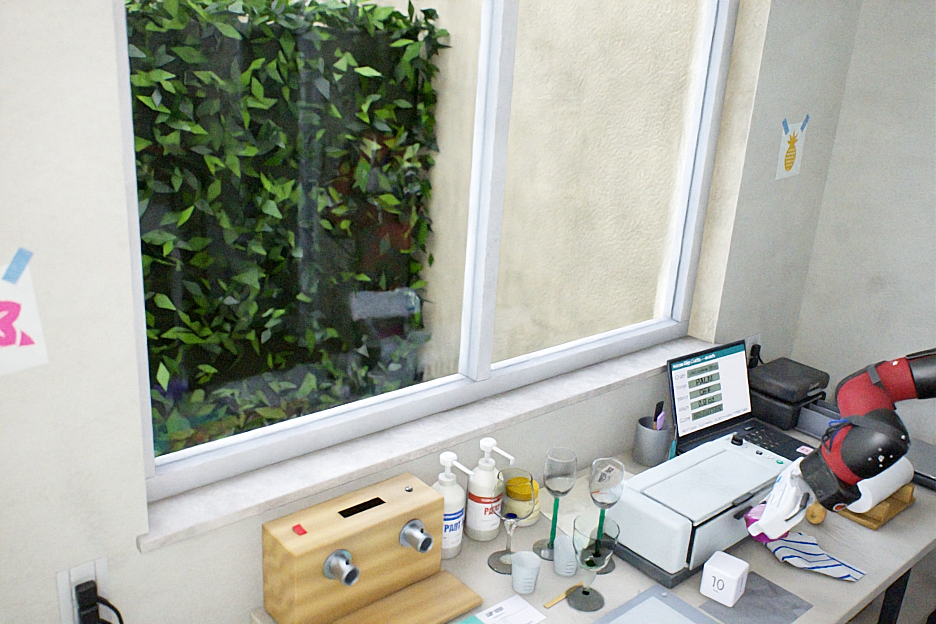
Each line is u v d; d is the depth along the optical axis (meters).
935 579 2.158
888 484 1.820
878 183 2.273
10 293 1.049
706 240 2.188
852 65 2.273
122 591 1.274
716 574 1.509
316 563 1.328
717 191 2.140
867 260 2.330
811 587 1.582
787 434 2.198
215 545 1.362
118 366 1.169
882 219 2.281
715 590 1.518
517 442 1.800
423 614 1.417
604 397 1.966
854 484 1.438
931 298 2.220
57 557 1.190
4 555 1.140
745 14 2.003
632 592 1.534
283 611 1.363
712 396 2.135
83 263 1.098
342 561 1.336
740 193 2.102
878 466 1.390
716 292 2.192
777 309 2.409
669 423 1.996
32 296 1.067
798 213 2.328
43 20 0.988
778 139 2.147
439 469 1.663
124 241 1.125
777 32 2.005
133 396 1.196
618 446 2.066
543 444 1.863
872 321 2.348
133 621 1.302
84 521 1.202
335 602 1.380
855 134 2.298
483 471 1.627
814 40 2.125
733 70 2.050
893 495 1.897
